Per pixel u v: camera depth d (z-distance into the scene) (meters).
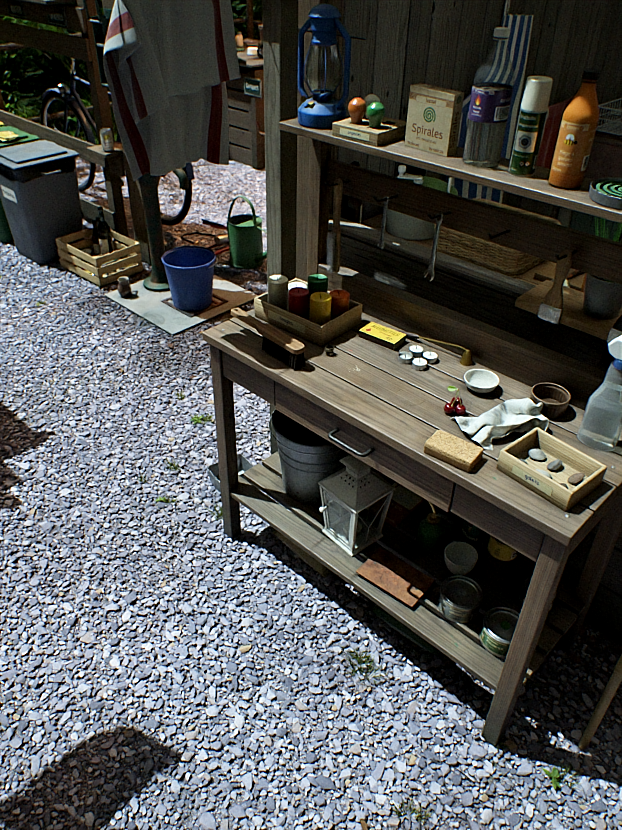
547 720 1.863
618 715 1.865
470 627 1.826
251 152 5.648
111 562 2.290
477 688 1.929
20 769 1.732
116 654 2.008
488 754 1.776
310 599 2.163
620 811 1.679
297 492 2.173
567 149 1.341
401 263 2.029
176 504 2.520
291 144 2.010
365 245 2.098
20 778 1.719
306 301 1.881
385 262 2.071
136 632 2.076
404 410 1.623
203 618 2.105
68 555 2.302
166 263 3.617
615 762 1.767
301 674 1.960
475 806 1.681
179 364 3.280
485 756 1.773
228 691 1.909
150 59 1.476
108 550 2.320
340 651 2.017
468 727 1.835
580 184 1.384
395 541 2.070
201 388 3.102
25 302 3.746
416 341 1.879
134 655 2.010
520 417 1.541
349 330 1.924
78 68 6.910
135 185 3.889
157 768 1.741
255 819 1.640
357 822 1.654
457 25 2.304
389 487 1.958
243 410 2.967
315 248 2.041
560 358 1.645
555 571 1.383
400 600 1.894
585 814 1.673
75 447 2.770
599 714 1.687
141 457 2.727
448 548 1.980
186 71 1.590
